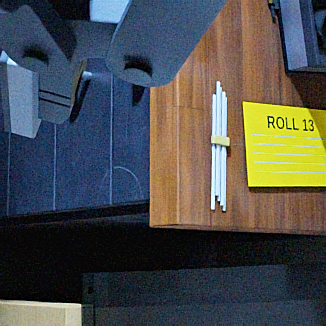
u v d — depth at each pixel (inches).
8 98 6.38
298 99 30.49
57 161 34.96
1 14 5.11
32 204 36.26
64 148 34.63
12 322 36.54
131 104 31.26
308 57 29.24
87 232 44.50
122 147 31.44
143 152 30.41
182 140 26.38
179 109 26.45
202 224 26.54
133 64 5.26
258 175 28.42
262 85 29.24
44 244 56.56
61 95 6.50
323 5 30.43
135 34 4.96
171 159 26.40
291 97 30.23
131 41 5.05
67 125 34.62
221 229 28.27
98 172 32.52
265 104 29.08
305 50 29.45
